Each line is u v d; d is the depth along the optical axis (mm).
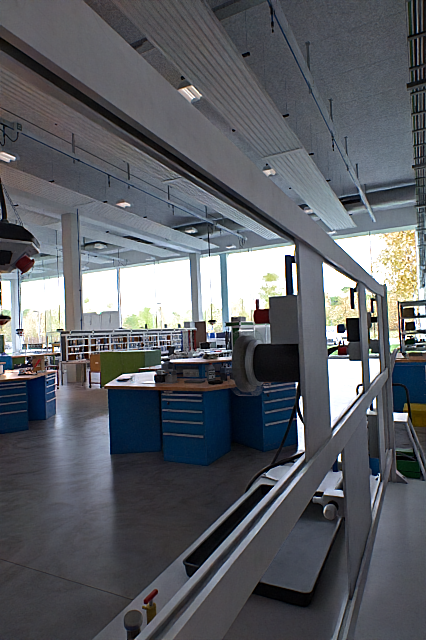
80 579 2559
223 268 24078
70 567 2698
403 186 15241
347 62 8184
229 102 7752
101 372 12069
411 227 19598
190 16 5586
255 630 877
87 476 4465
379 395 1397
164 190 14967
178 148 265
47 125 10084
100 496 3886
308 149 12072
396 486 1627
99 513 3510
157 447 5303
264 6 6680
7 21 156
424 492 1557
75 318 14425
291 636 856
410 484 1641
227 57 6439
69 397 10602
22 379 6879
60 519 3426
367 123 10679
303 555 1153
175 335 19335
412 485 1630
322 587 1013
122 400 5292
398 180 14989
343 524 1332
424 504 1454
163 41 6033
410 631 855
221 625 285
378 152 12494
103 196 15320
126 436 5283
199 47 6227
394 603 943
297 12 6837
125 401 5294
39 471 4708
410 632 852
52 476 4515
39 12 169
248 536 345
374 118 10437
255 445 5213
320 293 651
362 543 906
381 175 14416
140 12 5504
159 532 3125
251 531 353
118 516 3435
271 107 7937
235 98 7628
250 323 12075
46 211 16806
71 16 186
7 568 2719
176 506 3584
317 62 8143
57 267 27908
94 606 2295
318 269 647
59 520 3408
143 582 2499
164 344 18475
